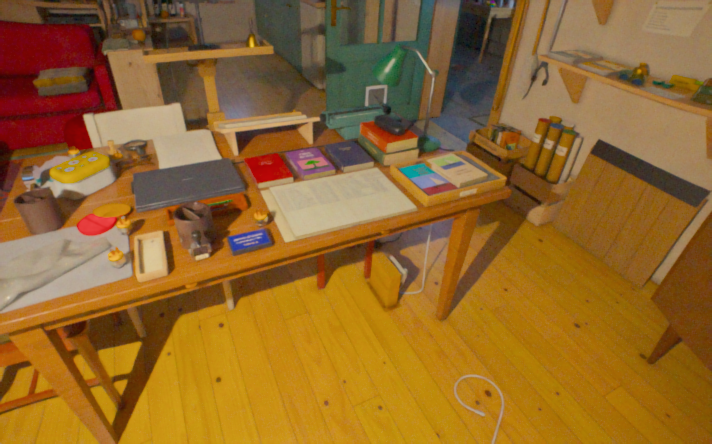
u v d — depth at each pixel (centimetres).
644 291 209.5
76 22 422.2
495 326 186.9
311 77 458.6
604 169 221.0
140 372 160.3
